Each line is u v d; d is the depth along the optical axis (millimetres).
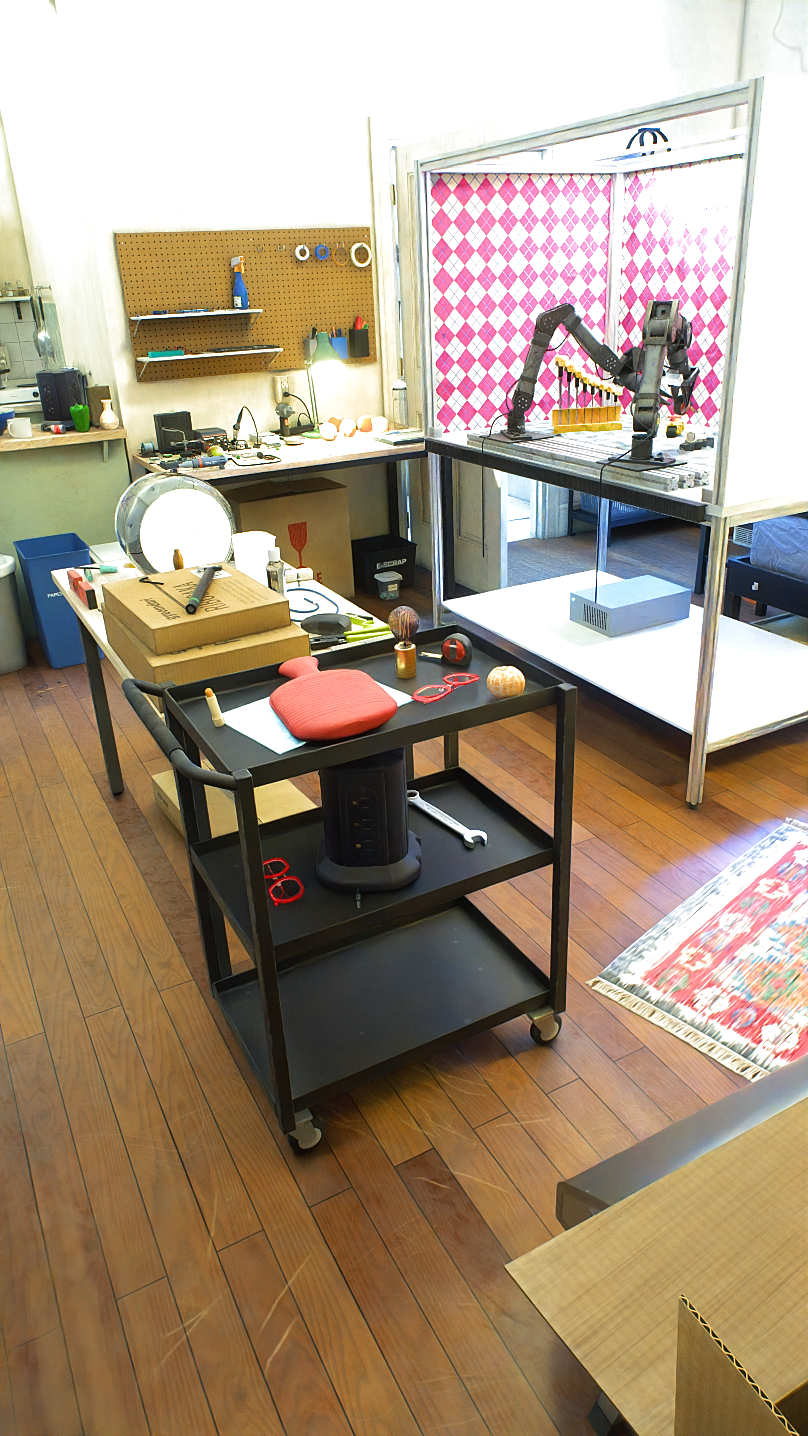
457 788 2123
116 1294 1566
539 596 4048
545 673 1747
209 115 4146
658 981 2187
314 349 4633
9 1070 2026
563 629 3670
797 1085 1482
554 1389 1405
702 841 2709
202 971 2290
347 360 4798
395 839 1767
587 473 2929
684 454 3139
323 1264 1598
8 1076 2010
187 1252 1629
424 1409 1388
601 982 2192
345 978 2084
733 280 2268
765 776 3032
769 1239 696
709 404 3606
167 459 4286
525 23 4645
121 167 4059
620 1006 2123
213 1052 2048
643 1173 1372
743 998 2125
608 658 3381
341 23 4262
